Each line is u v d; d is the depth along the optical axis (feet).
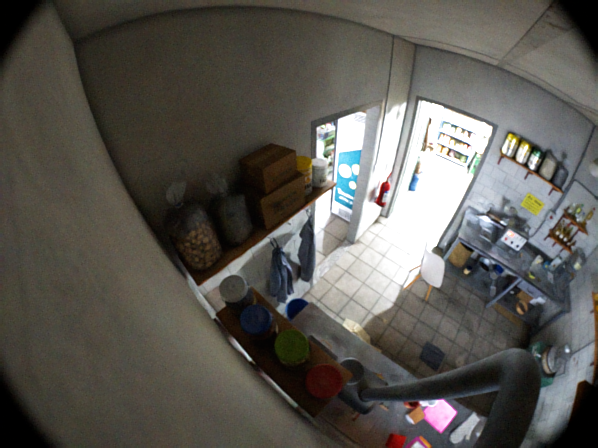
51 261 0.196
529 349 3.923
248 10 1.954
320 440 1.015
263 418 0.665
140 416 0.167
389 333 7.217
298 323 5.128
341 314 7.992
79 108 0.827
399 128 8.129
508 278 7.375
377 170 8.271
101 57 1.141
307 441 0.777
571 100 1.850
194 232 2.436
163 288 1.026
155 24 1.347
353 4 1.922
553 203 4.492
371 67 4.566
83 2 0.362
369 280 9.054
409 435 2.767
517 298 6.524
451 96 6.065
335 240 10.854
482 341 6.140
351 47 3.684
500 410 0.370
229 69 2.329
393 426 3.021
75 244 0.317
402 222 11.589
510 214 5.538
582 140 2.534
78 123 0.723
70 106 0.607
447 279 8.651
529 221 5.677
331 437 1.493
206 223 2.595
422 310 7.731
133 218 1.459
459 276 7.994
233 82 2.481
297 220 5.453
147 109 1.860
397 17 2.278
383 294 8.492
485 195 6.967
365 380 3.202
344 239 10.877
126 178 2.038
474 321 6.890
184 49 1.771
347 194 10.647
